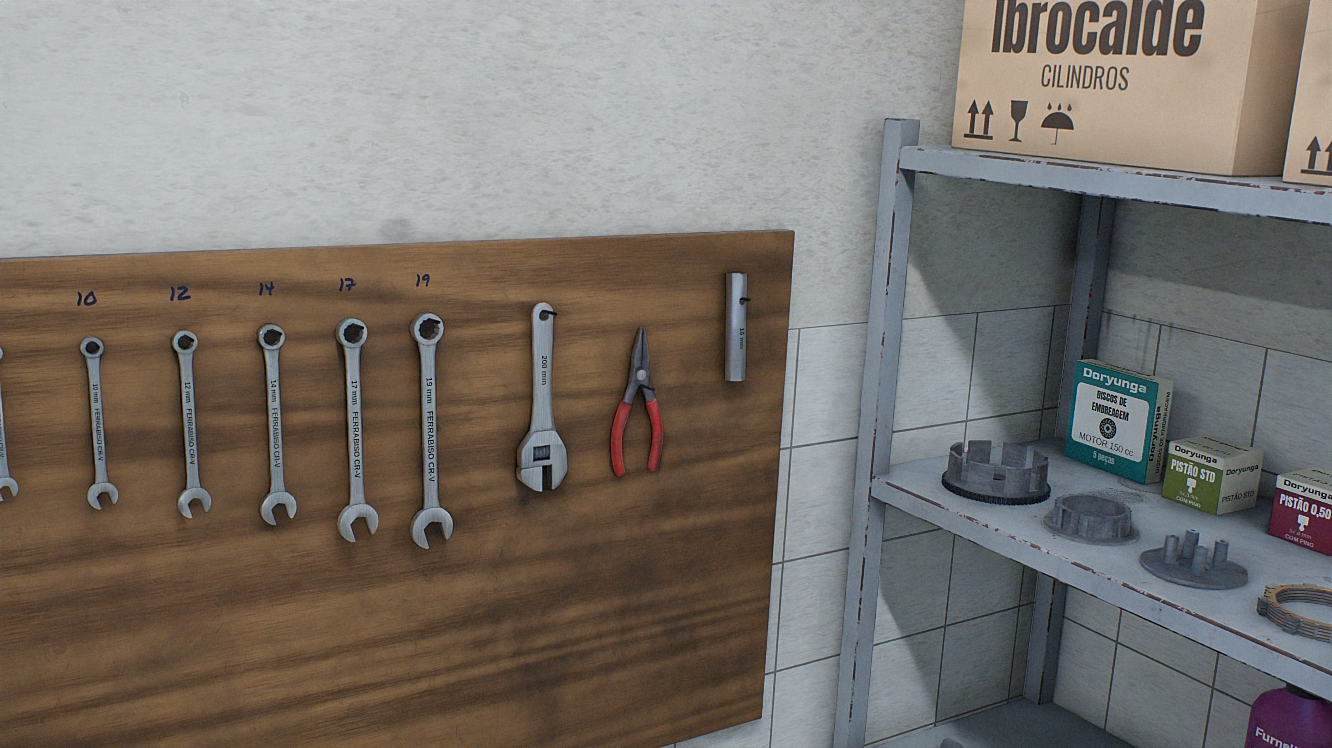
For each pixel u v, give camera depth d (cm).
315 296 117.7
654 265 137.0
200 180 111.7
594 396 136.6
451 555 131.5
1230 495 147.5
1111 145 127.9
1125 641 174.9
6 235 104.4
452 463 129.2
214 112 111.0
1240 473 147.6
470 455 130.1
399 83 119.3
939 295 163.7
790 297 148.2
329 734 128.6
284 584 122.4
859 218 153.5
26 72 102.6
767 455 151.7
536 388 130.6
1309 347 148.8
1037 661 184.2
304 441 120.2
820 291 152.8
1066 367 174.9
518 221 129.1
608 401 137.7
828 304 153.9
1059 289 175.9
